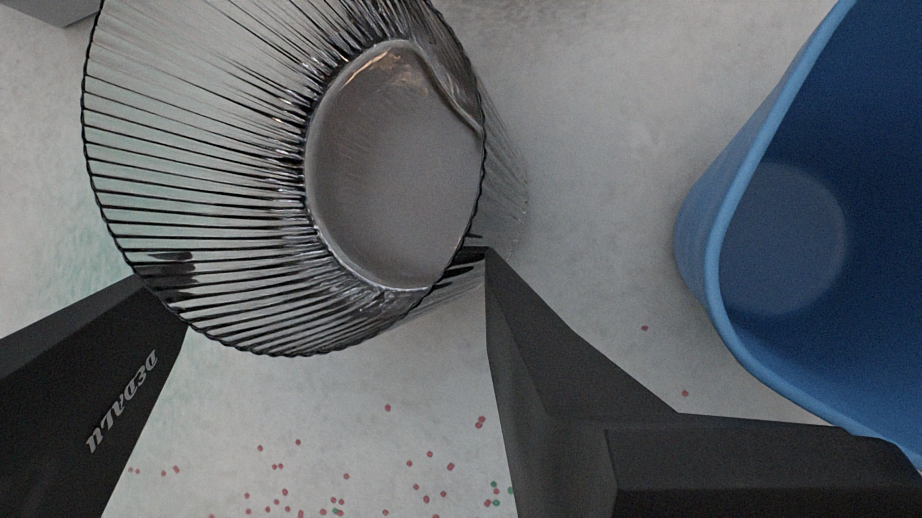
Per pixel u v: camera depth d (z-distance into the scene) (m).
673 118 0.174
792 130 0.141
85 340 0.095
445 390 0.187
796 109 0.127
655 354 0.176
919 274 0.132
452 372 0.187
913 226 0.138
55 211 0.211
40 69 0.212
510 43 0.182
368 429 0.192
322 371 0.194
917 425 0.095
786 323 0.161
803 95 0.118
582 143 0.179
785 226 0.167
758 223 0.168
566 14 0.179
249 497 0.199
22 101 0.213
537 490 0.083
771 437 0.051
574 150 0.179
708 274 0.078
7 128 0.214
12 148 0.214
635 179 0.176
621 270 0.177
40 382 0.087
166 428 0.204
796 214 0.166
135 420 0.108
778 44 0.169
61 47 0.210
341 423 0.193
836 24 0.075
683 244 0.128
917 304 0.128
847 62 0.104
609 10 0.177
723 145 0.172
